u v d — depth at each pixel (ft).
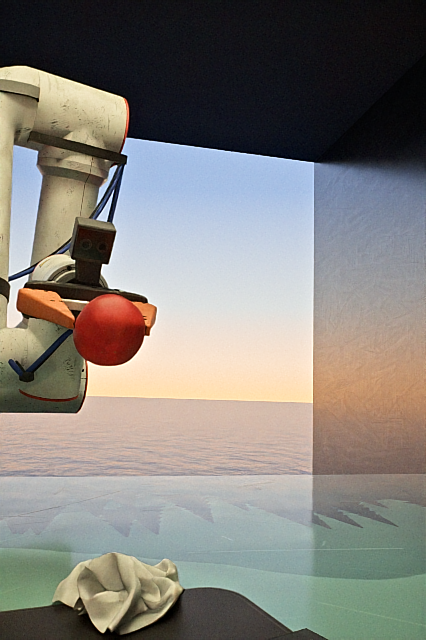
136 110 8.481
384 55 6.933
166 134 9.238
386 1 5.989
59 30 6.642
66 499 2.497
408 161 7.101
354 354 8.216
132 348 1.544
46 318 1.643
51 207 2.792
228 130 9.033
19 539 1.805
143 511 2.295
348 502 2.634
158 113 8.552
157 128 9.038
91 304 1.535
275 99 8.045
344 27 6.433
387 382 7.283
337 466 8.537
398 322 7.111
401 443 6.883
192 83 7.697
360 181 8.350
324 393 9.150
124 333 1.505
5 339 2.226
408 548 1.840
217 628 1.130
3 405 2.809
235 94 7.945
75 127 2.699
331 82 7.566
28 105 2.568
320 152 9.736
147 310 1.843
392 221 7.396
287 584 1.451
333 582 1.477
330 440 8.828
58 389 2.333
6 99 2.524
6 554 1.637
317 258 9.757
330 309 9.115
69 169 2.730
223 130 9.038
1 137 2.493
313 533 2.008
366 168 8.189
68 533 1.902
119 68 7.391
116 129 2.792
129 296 1.975
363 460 7.772
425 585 1.473
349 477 3.480
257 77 7.503
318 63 7.145
